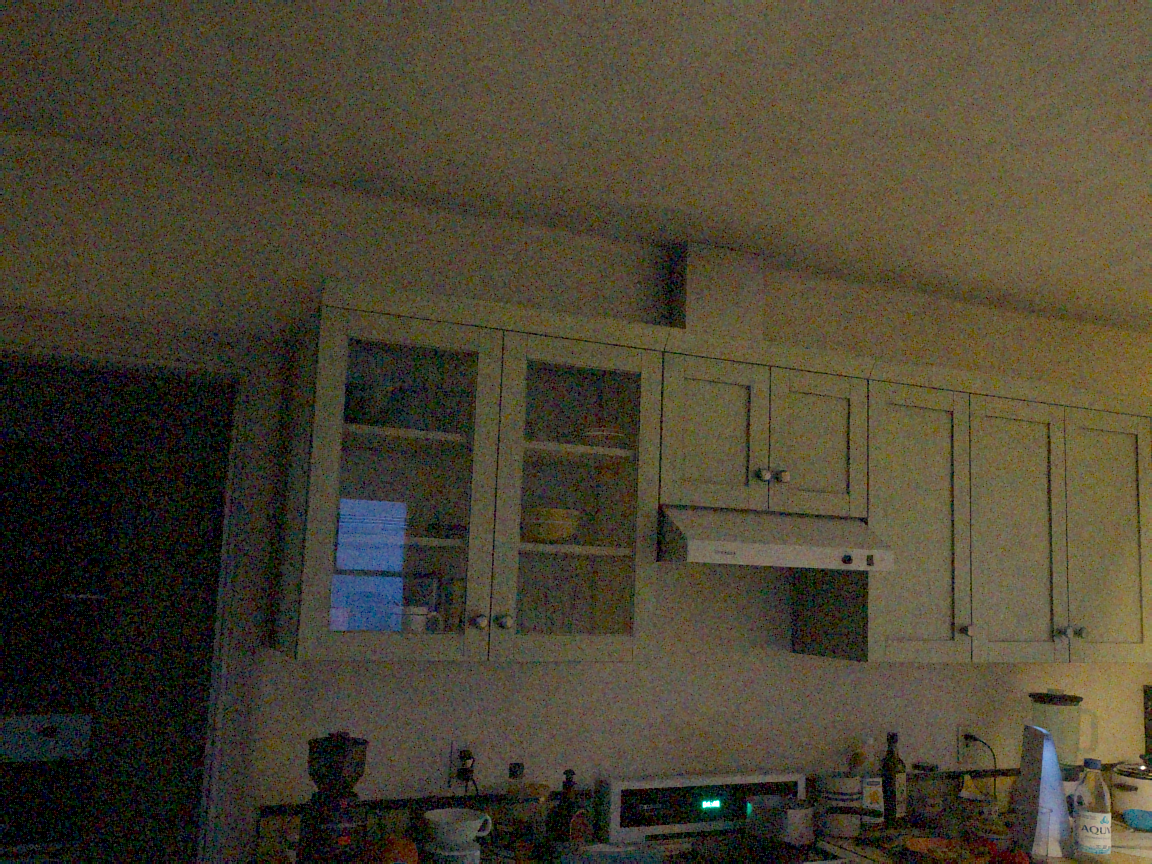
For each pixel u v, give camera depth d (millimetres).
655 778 2821
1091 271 3126
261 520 2528
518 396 2478
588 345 2566
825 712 3142
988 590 3012
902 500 2919
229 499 2541
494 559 2414
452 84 2081
